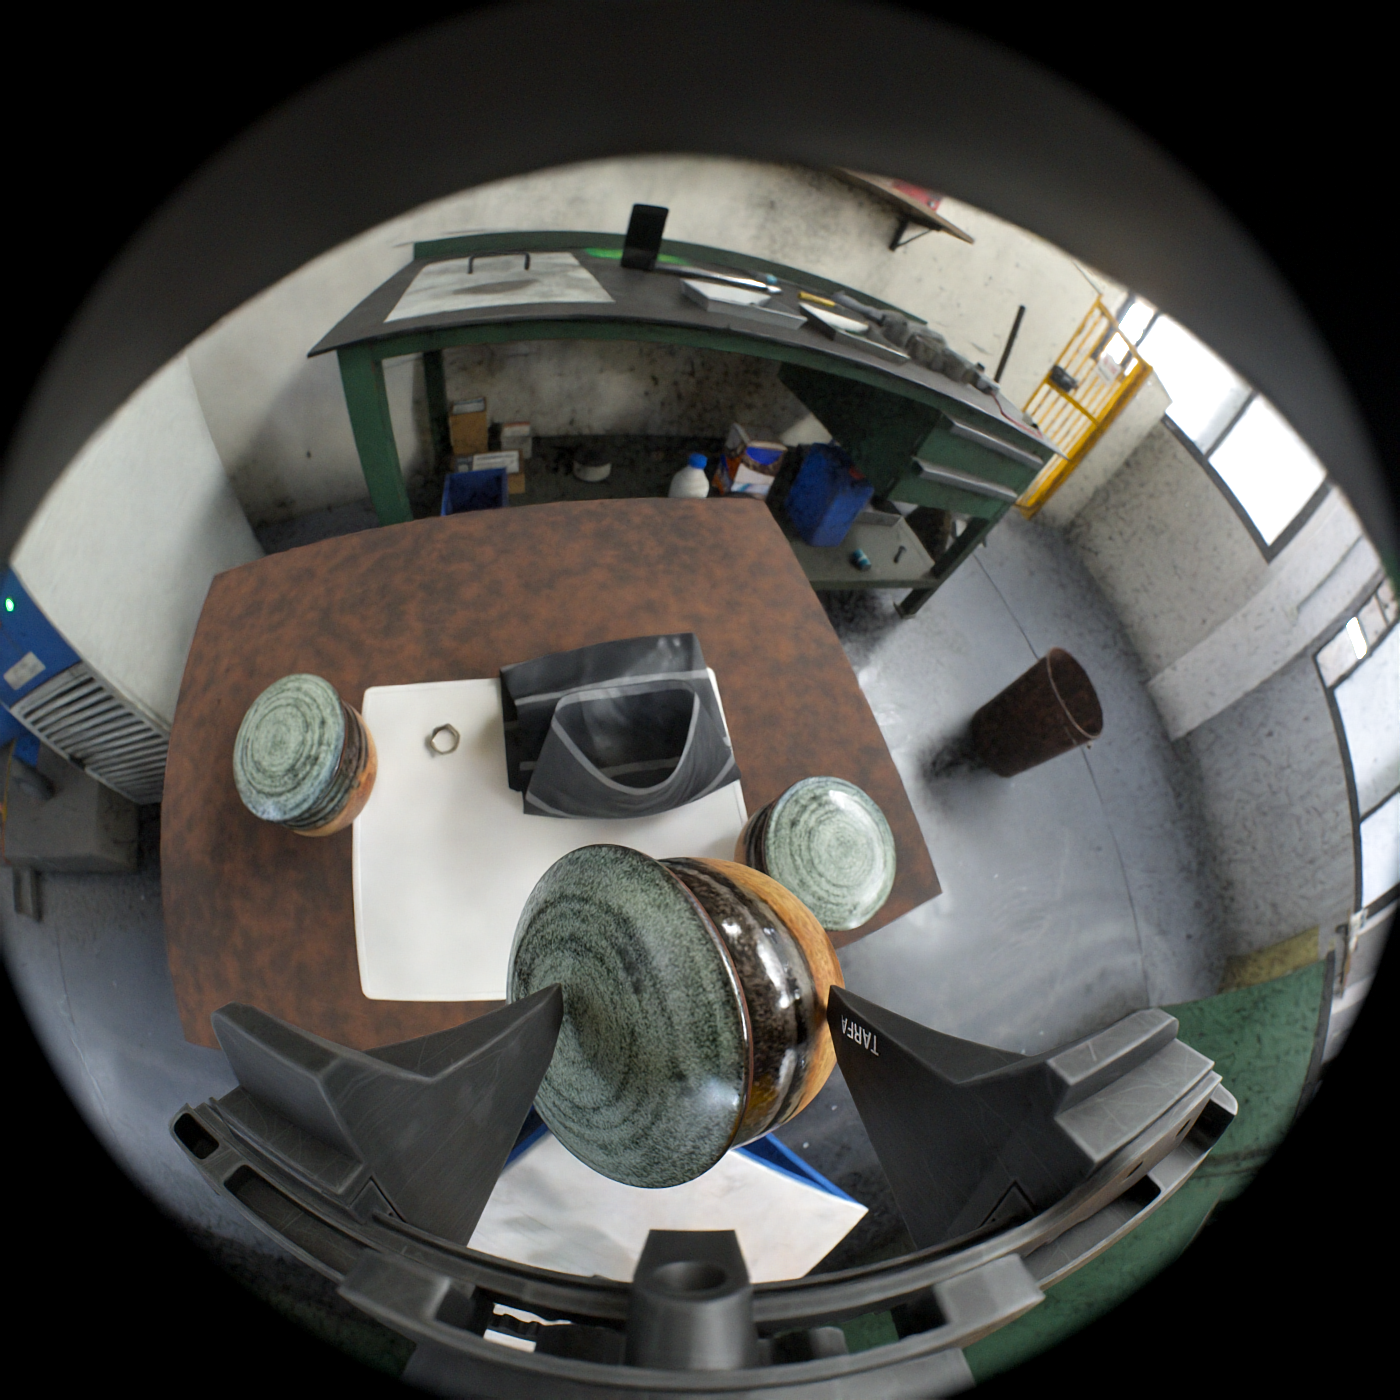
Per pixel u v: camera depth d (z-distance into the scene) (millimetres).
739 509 547
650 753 359
